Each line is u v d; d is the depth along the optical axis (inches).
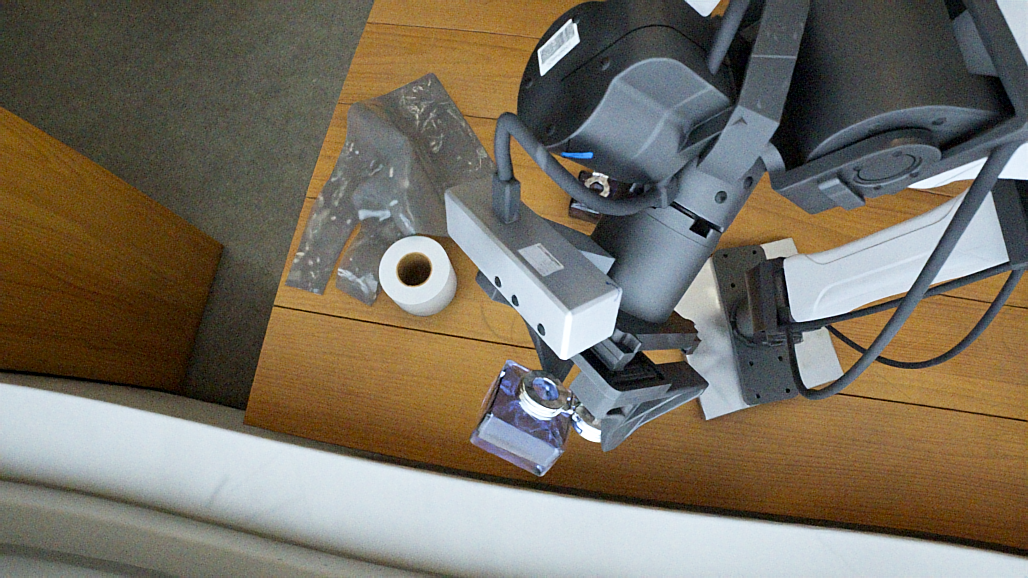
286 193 62.20
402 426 24.10
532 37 30.03
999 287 25.64
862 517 22.69
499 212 7.98
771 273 19.14
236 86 66.77
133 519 14.24
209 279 58.43
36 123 65.70
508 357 24.93
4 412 16.49
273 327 25.40
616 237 9.40
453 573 15.16
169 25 69.99
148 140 64.73
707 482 23.29
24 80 67.61
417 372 24.77
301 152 63.72
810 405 24.14
